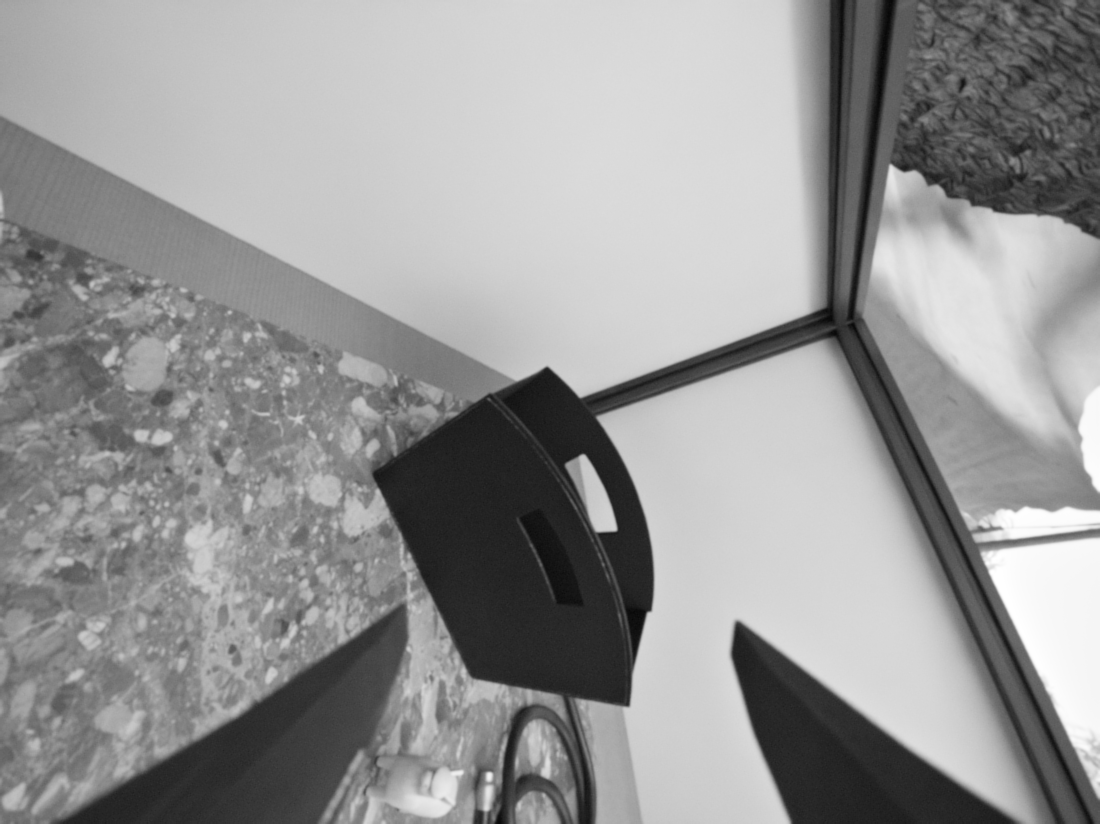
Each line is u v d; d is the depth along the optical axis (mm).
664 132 385
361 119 338
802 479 706
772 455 739
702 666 712
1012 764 510
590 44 312
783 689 79
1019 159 651
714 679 698
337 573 402
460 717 466
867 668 603
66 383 285
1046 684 11973
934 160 701
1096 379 1372
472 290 550
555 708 605
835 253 560
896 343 2656
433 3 277
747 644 92
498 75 322
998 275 1420
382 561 446
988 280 1446
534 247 495
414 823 387
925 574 597
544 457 369
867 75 321
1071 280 1192
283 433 400
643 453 864
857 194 434
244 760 59
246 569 340
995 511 3380
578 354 749
